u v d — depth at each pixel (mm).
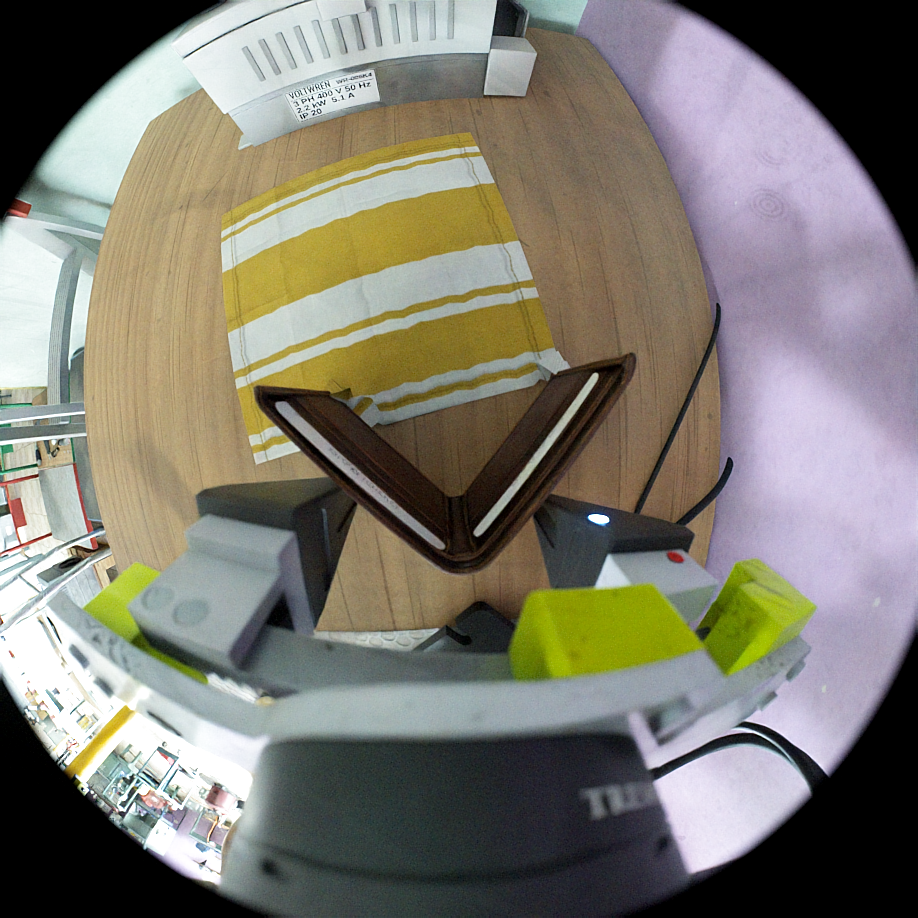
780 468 113
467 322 144
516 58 82
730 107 53
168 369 143
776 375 110
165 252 130
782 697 72
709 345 143
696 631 51
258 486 66
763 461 127
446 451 153
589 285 142
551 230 138
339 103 107
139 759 1350
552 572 81
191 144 114
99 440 147
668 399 151
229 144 119
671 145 120
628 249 139
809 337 80
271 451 150
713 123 73
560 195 134
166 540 158
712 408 152
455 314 143
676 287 142
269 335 142
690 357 147
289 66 65
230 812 1181
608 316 144
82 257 224
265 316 140
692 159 110
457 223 135
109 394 143
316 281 139
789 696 67
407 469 139
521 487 99
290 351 143
